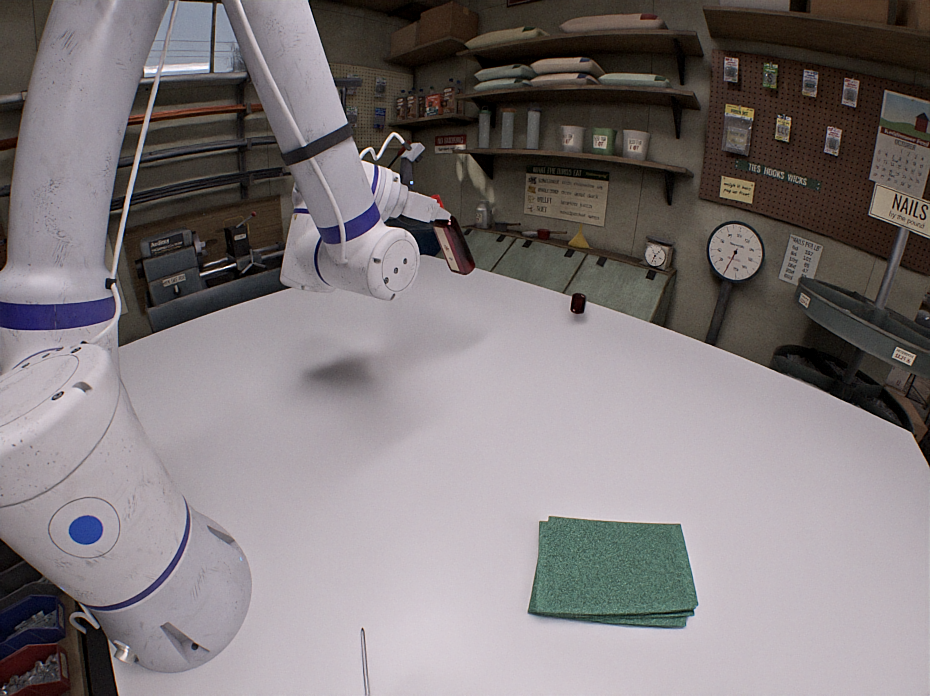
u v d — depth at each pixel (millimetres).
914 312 825
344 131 339
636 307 1471
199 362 693
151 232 1328
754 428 563
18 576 500
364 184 398
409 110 2093
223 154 1489
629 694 217
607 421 593
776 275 1275
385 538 382
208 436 492
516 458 514
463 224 2421
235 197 1651
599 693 222
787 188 1088
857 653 176
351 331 861
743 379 725
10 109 528
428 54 1851
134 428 196
